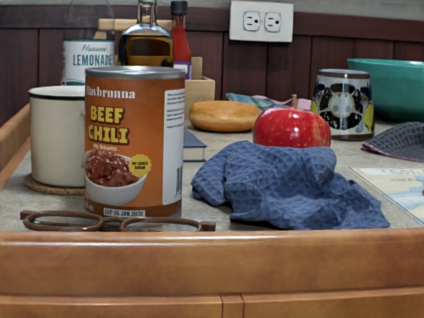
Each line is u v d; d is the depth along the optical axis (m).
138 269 0.353
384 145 0.806
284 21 1.196
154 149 0.467
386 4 1.248
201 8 1.197
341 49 1.254
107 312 0.341
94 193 0.479
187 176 0.644
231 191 0.518
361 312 0.362
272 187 0.534
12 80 1.181
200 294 0.358
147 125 0.462
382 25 1.249
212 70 1.228
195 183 0.562
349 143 0.870
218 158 0.585
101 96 0.461
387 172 0.691
